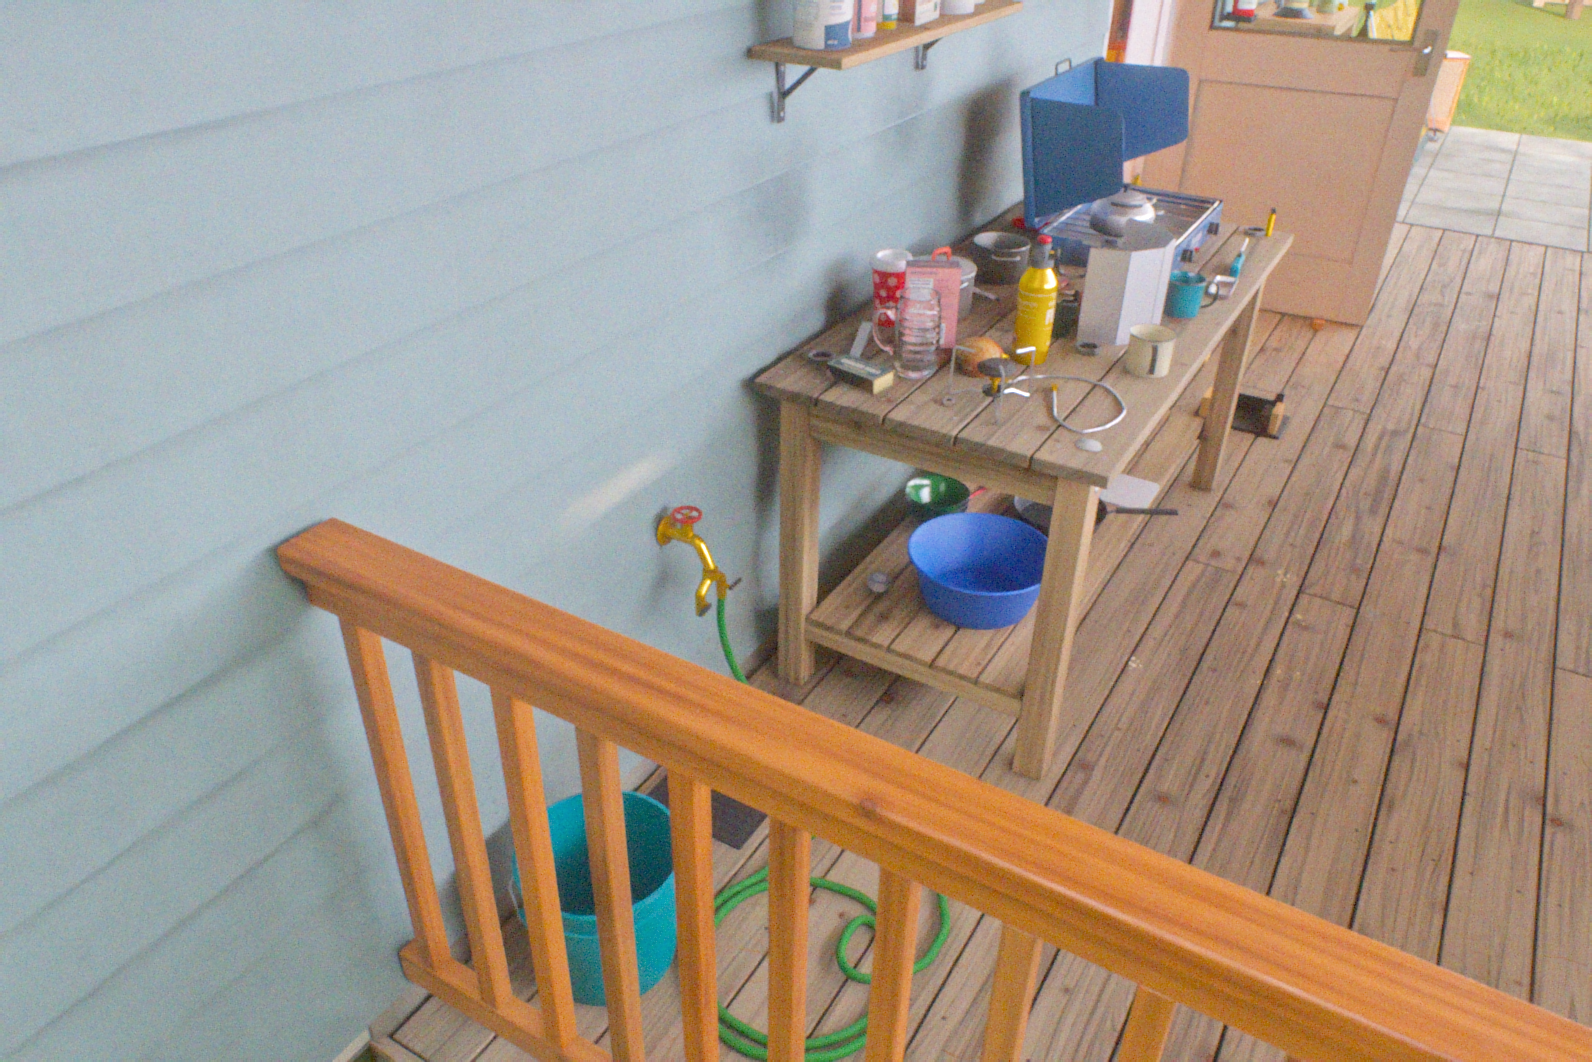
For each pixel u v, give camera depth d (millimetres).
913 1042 1900
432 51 1408
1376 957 932
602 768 1317
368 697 1519
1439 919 2127
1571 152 6971
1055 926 1045
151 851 1401
